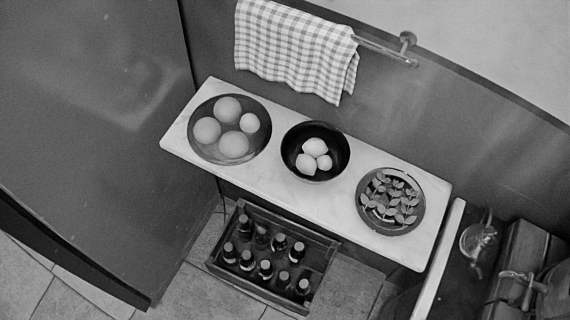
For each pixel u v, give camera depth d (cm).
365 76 84.6
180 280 175.4
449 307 88.3
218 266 171.6
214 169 99.9
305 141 102.4
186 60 104.5
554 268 70.4
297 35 71.7
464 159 89.3
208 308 170.1
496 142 79.1
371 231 93.1
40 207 73.3
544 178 78.6
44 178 71.4
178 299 171.5
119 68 79.8
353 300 172.6
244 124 102.9
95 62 71.7
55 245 82.8
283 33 73.0
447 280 91.4
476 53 64.5
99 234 100.1
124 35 76.1
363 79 85.7
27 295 167.8
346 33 68.5
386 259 162.1
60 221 81.7
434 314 87.6
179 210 146.9
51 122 67.3
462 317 87.0
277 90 104.4
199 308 170.0
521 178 83.1
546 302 65.9
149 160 110.1
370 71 82.6
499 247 93.6
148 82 92.6
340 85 77.3
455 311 87.8
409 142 95.1
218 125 102.7
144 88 92.2
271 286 174.3
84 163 82.4
